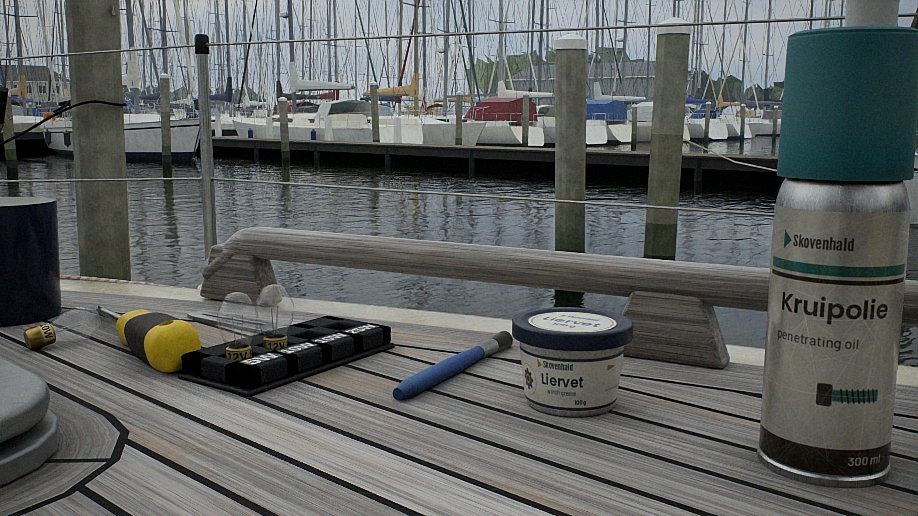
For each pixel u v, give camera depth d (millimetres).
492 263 621
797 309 379
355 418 465
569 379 460
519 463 406
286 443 430
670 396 503
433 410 478
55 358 578
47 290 683
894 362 379
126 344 605
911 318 497
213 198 1796
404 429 449
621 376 541
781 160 385
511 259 615
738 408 483
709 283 549
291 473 394
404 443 430
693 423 459
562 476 391
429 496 370
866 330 369
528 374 476
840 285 367
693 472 396
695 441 434
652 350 573
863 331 369
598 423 459
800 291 377
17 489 376
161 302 751
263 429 449
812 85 365
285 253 714
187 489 377
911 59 356
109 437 437
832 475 381
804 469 385
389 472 395
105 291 803
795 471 388
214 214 1803
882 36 350
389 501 366
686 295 558
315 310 727
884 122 356
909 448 425
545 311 506
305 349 543
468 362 552
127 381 529
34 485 380
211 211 1796
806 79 367
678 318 562
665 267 565
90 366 560
